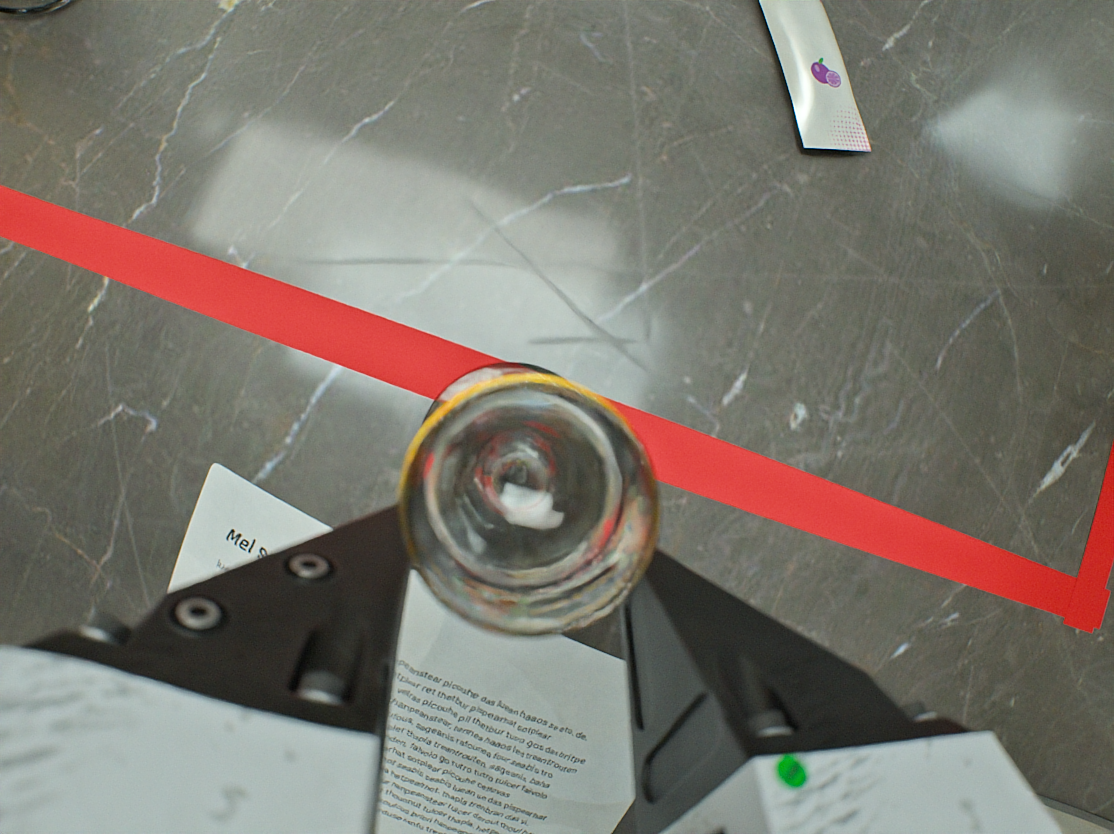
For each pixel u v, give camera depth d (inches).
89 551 7.78
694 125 8.79
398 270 8.35
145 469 7.93
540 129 8.58
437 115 8.45
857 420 8.89
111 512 7.85
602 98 8.67
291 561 3.20
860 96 9.10
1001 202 9.34
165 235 8.04
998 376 9.20
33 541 7.68
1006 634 9.12
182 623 2.33
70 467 7.79
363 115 8.36
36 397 7.75
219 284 8.10
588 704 8.39
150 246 8.00
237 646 2.34
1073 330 9.43
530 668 8.34
